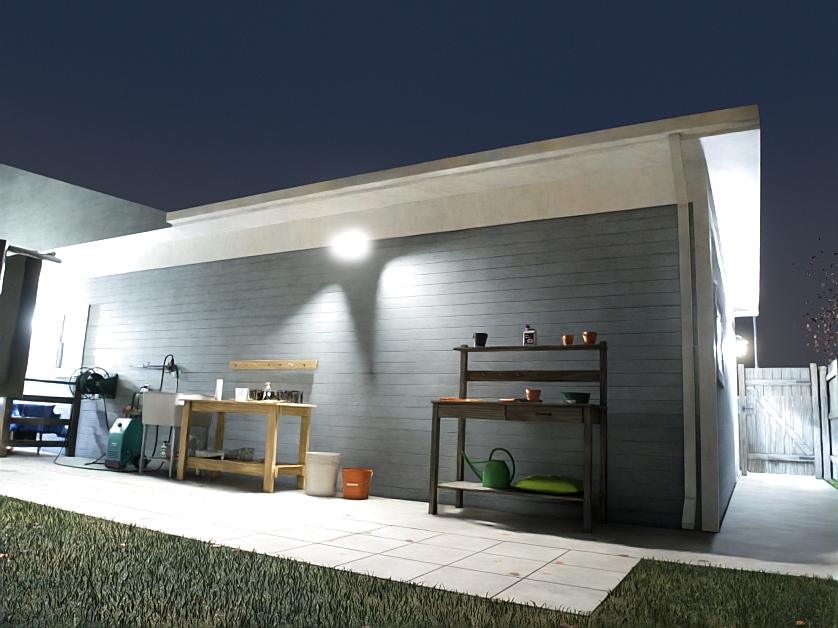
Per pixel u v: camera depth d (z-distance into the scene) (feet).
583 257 16.198
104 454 22.251
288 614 6.714
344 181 18.495
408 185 17.790
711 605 7.711
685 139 14.118
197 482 19.105
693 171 15.105
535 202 17.071
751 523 15.067
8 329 10.128
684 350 14.311
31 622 5.791
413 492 17.446
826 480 29.965
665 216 15.327
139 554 9.283
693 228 14.944
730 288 28.425
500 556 10.491
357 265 19.809
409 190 18.176
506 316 16.985
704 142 14.170
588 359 15.674
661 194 15.403
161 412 20.367
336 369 19.508
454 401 15.148
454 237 18.227
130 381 24.462
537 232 16.960
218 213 21.271
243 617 6.572
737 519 15.733
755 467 31.970
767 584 8.759
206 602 7.121
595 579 9.074
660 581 8.799
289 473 19.067
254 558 9.299
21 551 8.685
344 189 18.563
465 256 17.936
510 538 12.215
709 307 14.403
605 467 14.668
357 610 7.191
